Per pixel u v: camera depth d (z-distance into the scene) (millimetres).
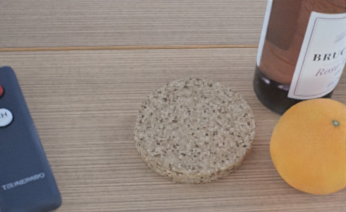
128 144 515
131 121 529
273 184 504
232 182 501
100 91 546
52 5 607
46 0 610
